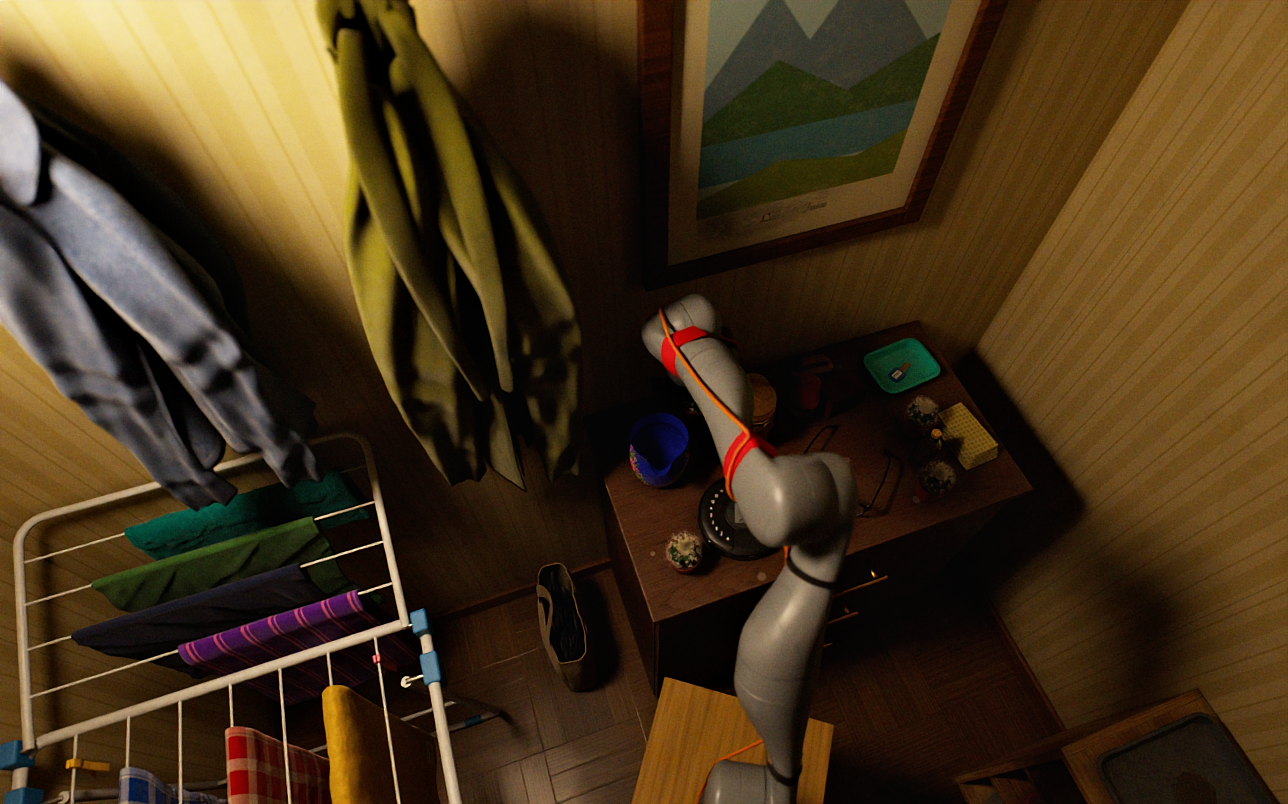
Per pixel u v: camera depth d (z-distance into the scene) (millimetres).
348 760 944
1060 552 1585
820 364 1373
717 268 1087
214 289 760
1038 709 1811
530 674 1860
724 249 1072
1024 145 1127
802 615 771
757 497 724
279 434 835
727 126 886
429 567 1650
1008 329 1543
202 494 885
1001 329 1565
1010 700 1831
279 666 1005
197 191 741
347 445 1175
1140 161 1134
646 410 1345
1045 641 1728
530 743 1773
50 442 953
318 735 1780
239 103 684
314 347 973
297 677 1180
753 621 805
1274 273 987
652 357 1261
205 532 1074
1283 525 1076
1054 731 1770
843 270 1240
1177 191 1089
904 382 1376
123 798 913
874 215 1120
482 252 703
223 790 1465
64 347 657
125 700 1247
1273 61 914
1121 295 1241
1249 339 1047
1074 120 1118
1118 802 1195
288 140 729
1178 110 1052
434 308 735
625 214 965
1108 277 1256
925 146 1035
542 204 905
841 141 971
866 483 1267
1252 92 949
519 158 838
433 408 903
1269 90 928
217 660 1021
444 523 1502
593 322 1128
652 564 1187
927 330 1521
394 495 1347
